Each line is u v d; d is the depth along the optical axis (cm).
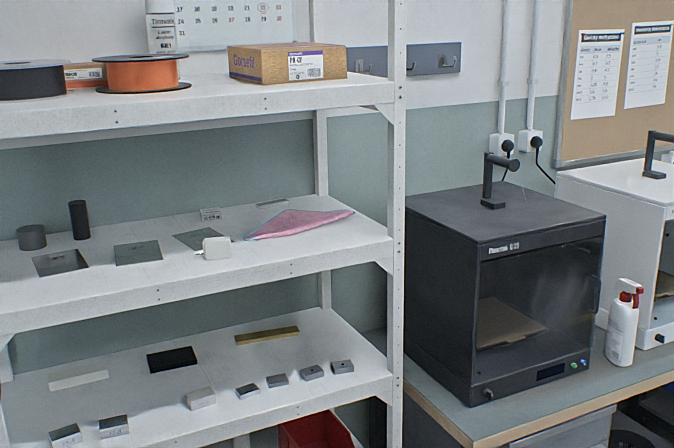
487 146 214.4
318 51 145.0
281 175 185.2
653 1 227.5
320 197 187.7
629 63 230.4
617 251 198.9
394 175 148.1
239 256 144.2
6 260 144.9
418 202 186.5
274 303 195.5
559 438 177.1
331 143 189.3
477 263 156.9
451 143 207.8
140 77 132.9
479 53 203.1
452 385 175.3
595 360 191.3
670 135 199.1
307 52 143.8
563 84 219.3
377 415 213.4
